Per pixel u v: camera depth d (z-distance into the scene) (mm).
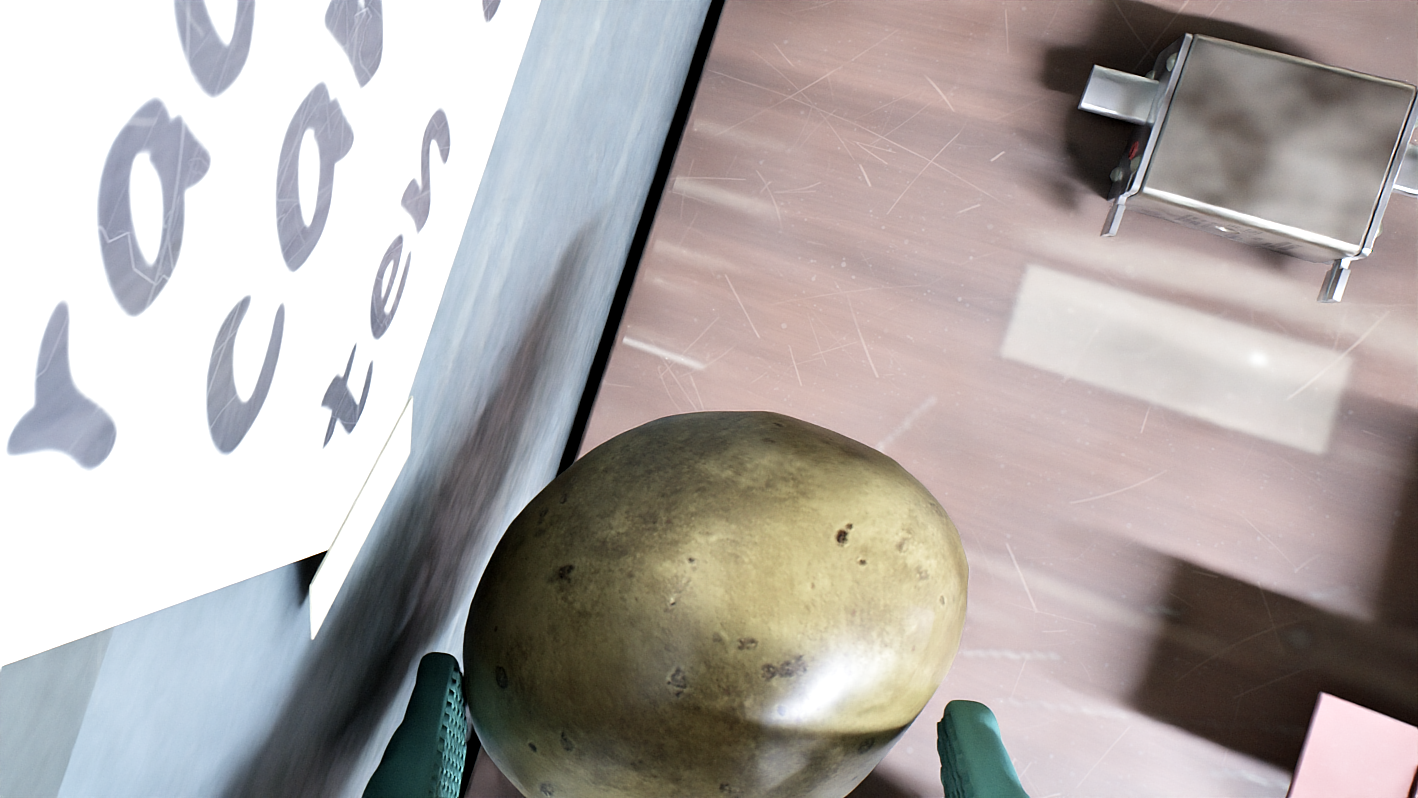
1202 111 352
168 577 131
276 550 161
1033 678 372
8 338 90
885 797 381
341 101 136
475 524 315
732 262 418
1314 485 355
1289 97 345
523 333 298
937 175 400
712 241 421
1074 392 379
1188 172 351
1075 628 370
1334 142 340
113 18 90
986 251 392
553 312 328
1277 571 355
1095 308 380
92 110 91
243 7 108
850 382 401
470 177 194
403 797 234
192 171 109
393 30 144
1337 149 340
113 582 119
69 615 112
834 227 409
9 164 84
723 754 227
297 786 226
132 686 141
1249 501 360
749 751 226
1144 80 369
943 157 400
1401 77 361
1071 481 376
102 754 139
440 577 293
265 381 140
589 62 274
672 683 230
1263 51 349
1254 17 376
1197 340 370
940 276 396
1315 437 356
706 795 231
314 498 170
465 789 464
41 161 87
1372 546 349
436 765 243
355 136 143
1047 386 381
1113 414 374
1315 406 358
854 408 399
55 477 102
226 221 118
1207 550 362
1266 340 364
